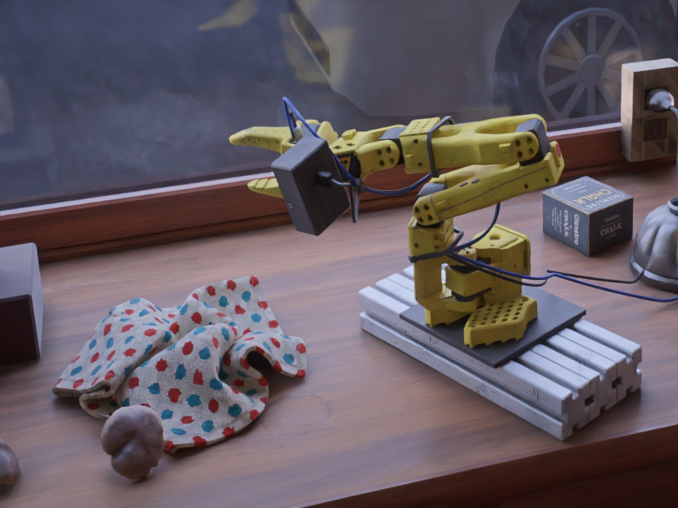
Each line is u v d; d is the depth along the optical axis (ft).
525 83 13.949
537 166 3.374
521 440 3.381
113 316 3.976
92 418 3.569
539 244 4.589
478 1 13.582
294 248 4.632
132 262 4.567
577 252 4.512
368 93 13.896
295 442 3.411
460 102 14.074
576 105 14.233
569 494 3.502
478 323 3.574
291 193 3.285
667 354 3.795
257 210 4.793
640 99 5.054
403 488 3.208
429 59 13.708
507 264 3.663
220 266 4.505
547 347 3.630
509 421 3.472
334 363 3.811
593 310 4.081
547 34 13.856
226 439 3.438
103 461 3.363
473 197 3.433
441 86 13.843
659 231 4.219
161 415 3.466
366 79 13.849
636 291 4.202
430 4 13.508
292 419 3.521
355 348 3.895
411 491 3.210
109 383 3.487
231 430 3.443
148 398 3.496
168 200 4.671
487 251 3.637
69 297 4.313
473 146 3.399
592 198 4.552
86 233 4.610
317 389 3.670
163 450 3.400
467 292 3.583
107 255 4.634
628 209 4.551
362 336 3.967
